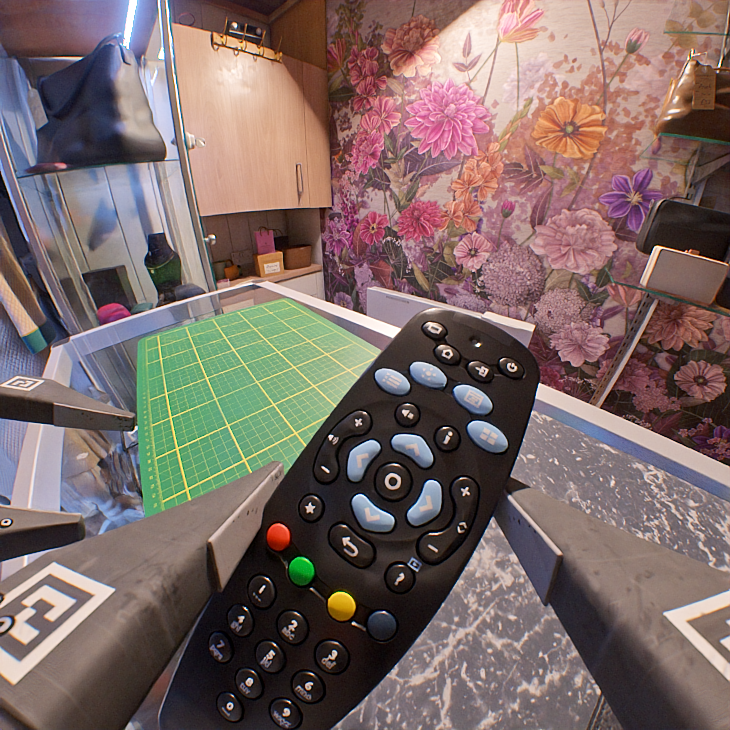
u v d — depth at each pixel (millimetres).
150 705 441
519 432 77
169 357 347
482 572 135
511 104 700
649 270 499
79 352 432
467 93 762
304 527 72
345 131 1138
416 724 78
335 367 324
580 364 923
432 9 664
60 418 118
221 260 1481
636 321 737
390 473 75
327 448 82
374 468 77
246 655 58
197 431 231
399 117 955
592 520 52
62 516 67
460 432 79
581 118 599
